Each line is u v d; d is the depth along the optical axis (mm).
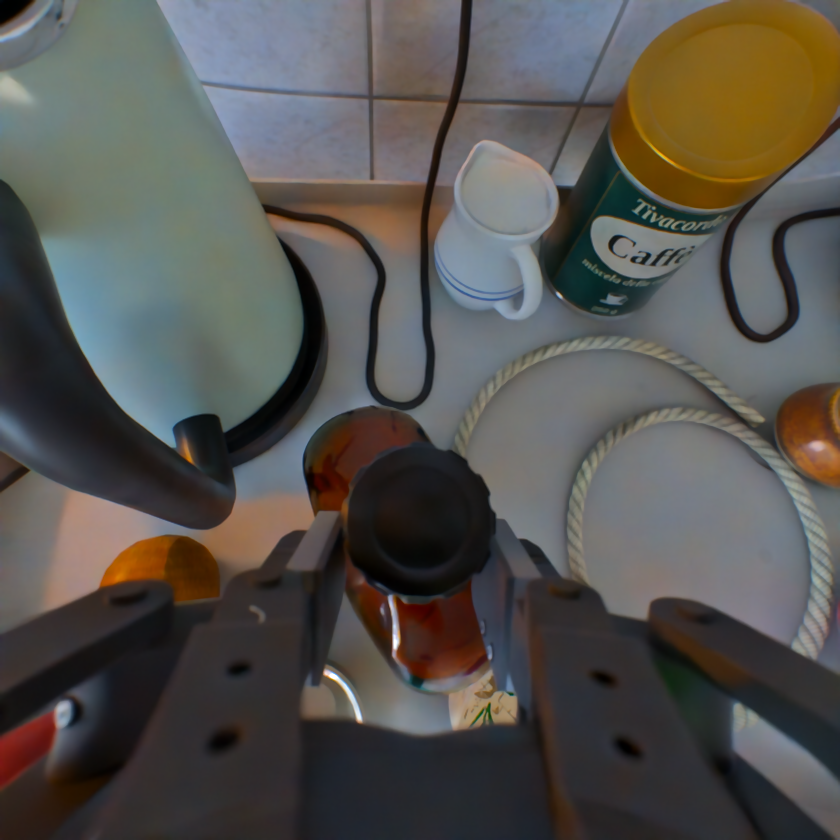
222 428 275
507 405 337
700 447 342
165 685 69
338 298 347
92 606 69
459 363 342
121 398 216
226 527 295
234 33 299
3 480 253
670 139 239
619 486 328
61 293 157
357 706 228
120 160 141
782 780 290
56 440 116
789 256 398
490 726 53
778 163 239
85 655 60
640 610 306
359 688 278
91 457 123
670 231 271
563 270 343
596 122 368
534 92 341
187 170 163
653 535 321
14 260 116
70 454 119
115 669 66
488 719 193
